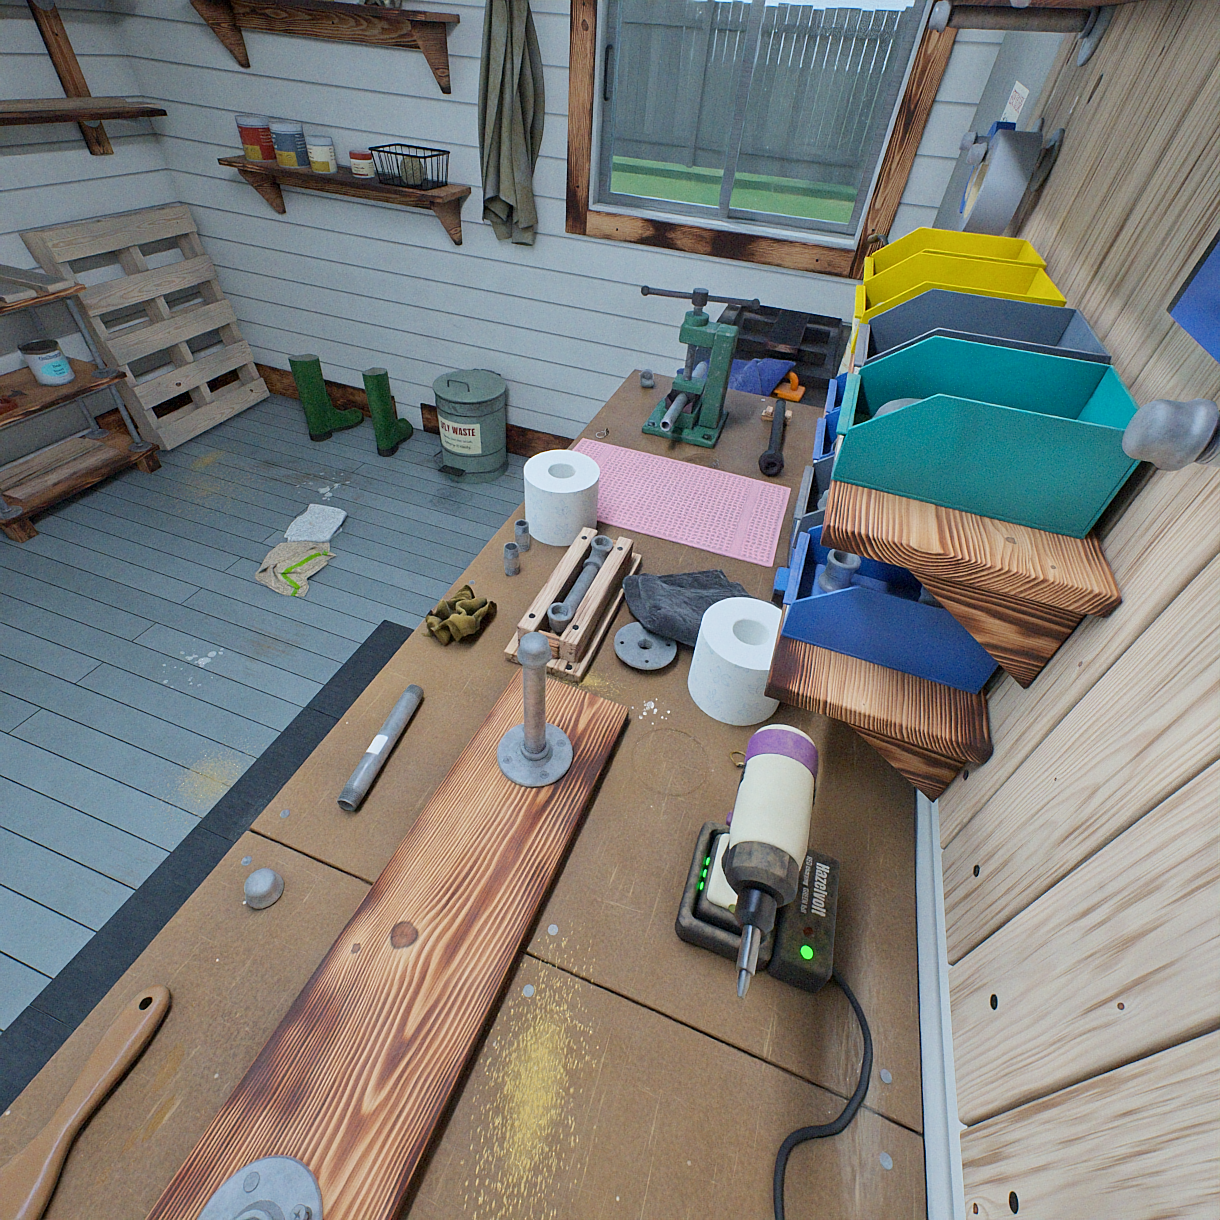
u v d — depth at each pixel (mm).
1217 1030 252
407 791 640
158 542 2259
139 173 2532
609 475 1108
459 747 682
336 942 515
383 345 2772
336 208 2462
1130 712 343
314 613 2042
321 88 2215
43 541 2225
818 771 686
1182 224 443
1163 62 561
